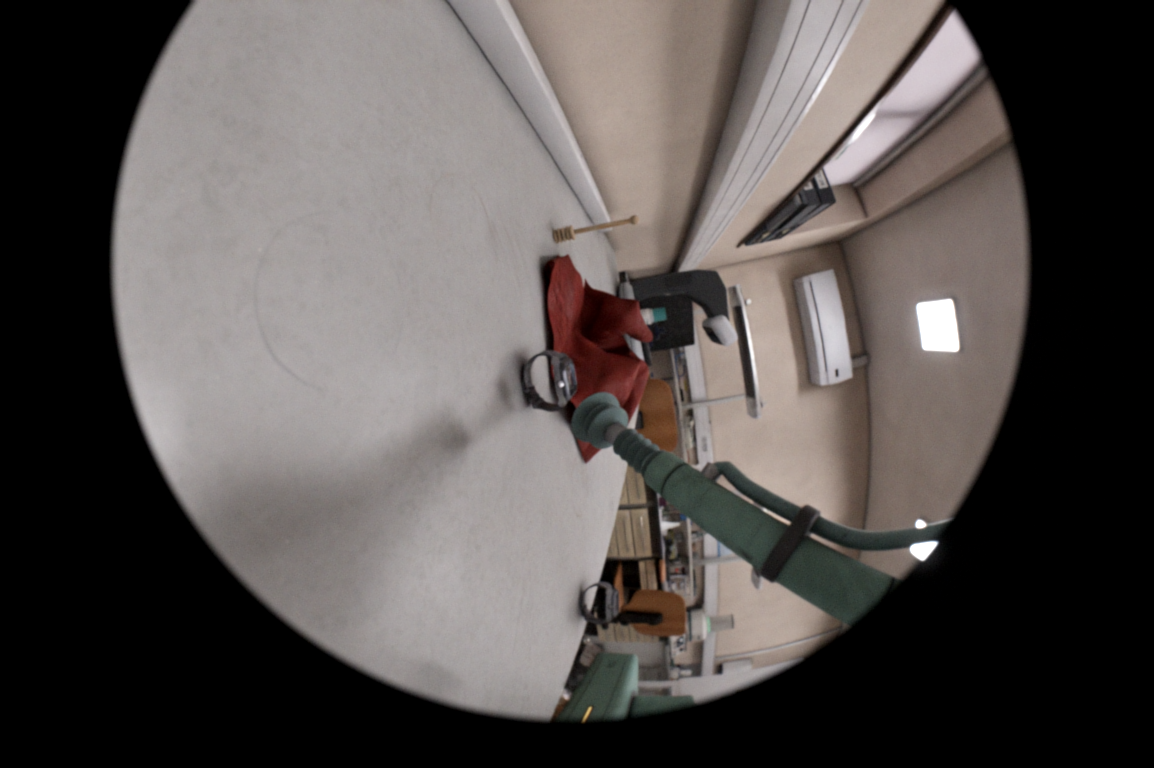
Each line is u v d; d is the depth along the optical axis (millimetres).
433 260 146
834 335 1678
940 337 920
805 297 1890
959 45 309
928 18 170
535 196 338
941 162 702
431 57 164
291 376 64
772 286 2063
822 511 1513
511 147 290
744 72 344
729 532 67
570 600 177
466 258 177
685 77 370
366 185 108
